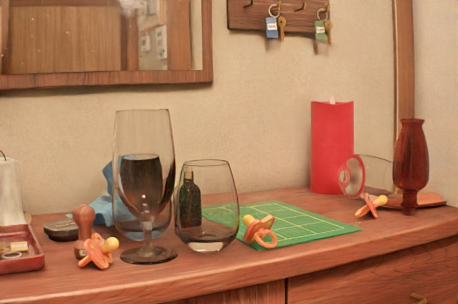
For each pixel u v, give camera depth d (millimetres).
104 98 896
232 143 1016
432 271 775
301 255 634
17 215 734
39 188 861
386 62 1173
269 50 1031
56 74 837
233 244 682
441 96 1128
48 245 677
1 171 715
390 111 1193
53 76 835
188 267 593
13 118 829
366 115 1160
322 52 1088
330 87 1107
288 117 1067
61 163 874
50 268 584
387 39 1168
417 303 717
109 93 899
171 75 927
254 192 1031
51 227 694
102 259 583
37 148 853
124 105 913
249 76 1017
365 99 1154
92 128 892
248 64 1013
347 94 1129
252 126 1031
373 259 711
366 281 709
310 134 1095
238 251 651
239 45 1001
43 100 849
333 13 1092
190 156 980
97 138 898
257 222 648
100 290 525
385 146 1196
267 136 1049
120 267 593
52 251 651
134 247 673
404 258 740
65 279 549
